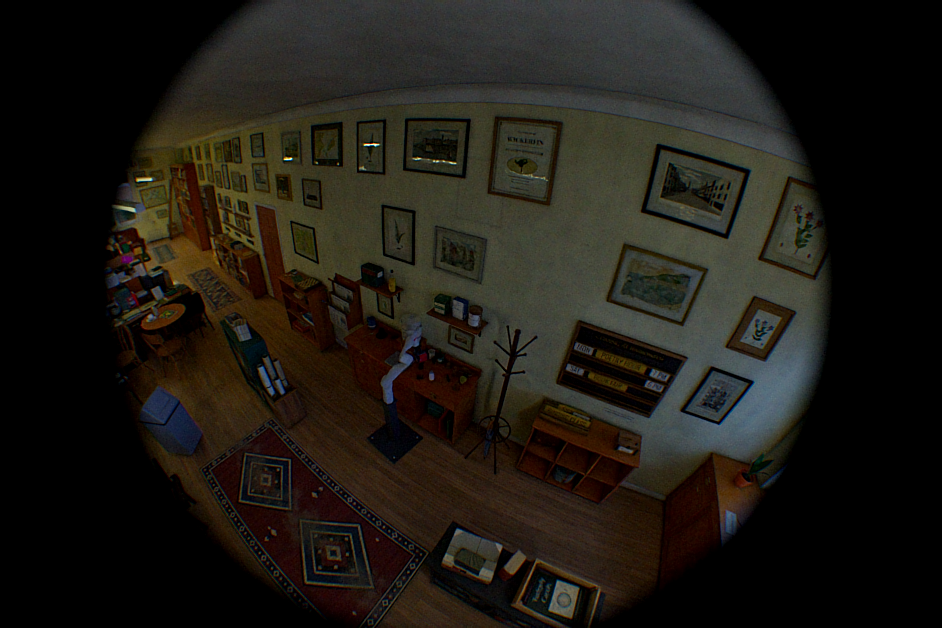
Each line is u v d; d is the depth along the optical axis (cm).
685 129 133.7
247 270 489.9
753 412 162.3
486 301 259.2
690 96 105.4
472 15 73.3
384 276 317.9
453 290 273.9
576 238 197.6
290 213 382.2
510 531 217.9
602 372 221.5
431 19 77.7
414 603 155.0
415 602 155.8
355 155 273.7
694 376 182.9
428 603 156.2
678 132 136.6
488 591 108.4
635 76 103.6
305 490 227.1
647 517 220.8
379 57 121.7
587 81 131.1
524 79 151.4
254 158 393.6
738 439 174.7
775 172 112.8
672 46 65.0
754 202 125.9
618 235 181.2
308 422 301.7
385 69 146.1
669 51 69.1
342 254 345.5
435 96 204.7
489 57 117.2
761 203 123.6
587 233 192.1
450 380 284.2
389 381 247.7
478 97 189.7
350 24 78.7
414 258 283.2
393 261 301.3
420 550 196.0
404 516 223.7
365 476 255.4
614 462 239.5
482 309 253.6
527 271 227.6
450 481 263.2
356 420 317.8
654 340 192.3
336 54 111.8
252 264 496.8
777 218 119.3
